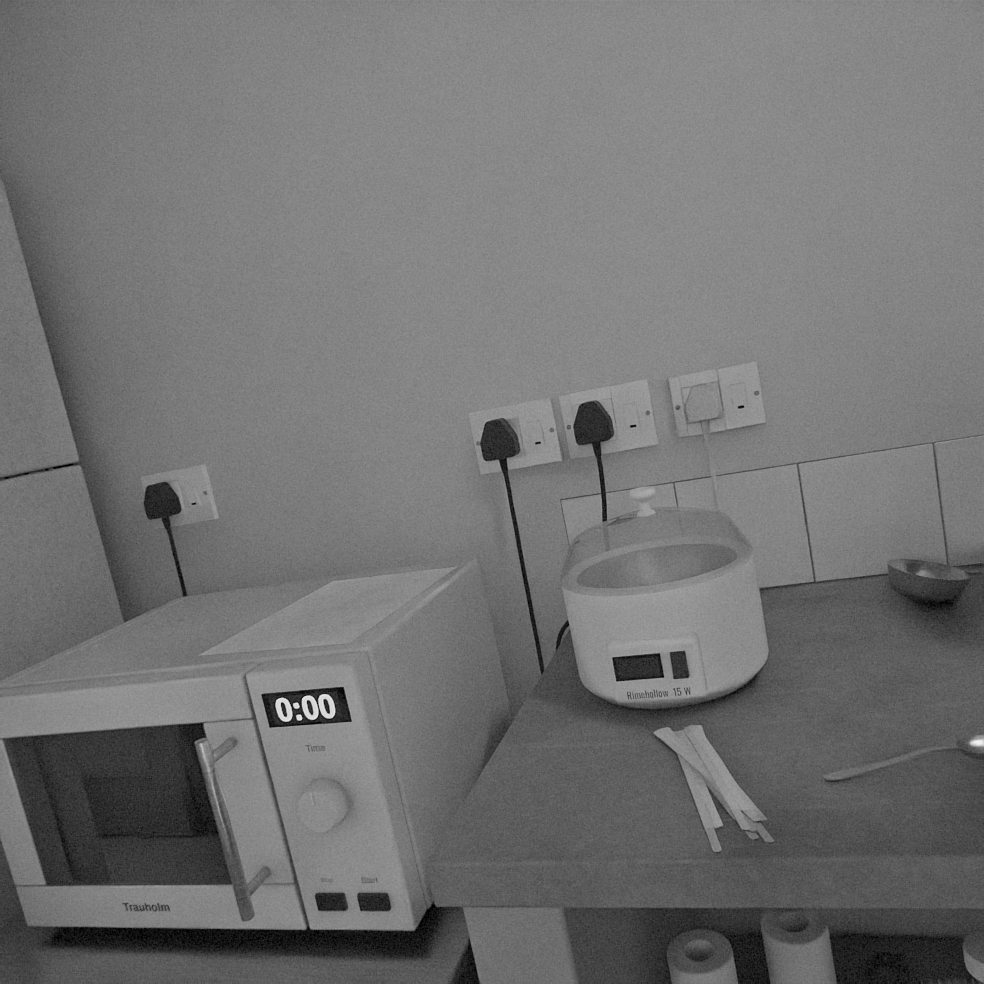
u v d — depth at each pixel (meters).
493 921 0.624
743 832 0.543
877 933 1.088
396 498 1.159
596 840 0.568
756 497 1.017
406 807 0.760
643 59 0.962
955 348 0.931
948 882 0.483
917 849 0.492
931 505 0.964
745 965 1.068
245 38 1.090
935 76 0.886
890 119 0.905
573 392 1.060
